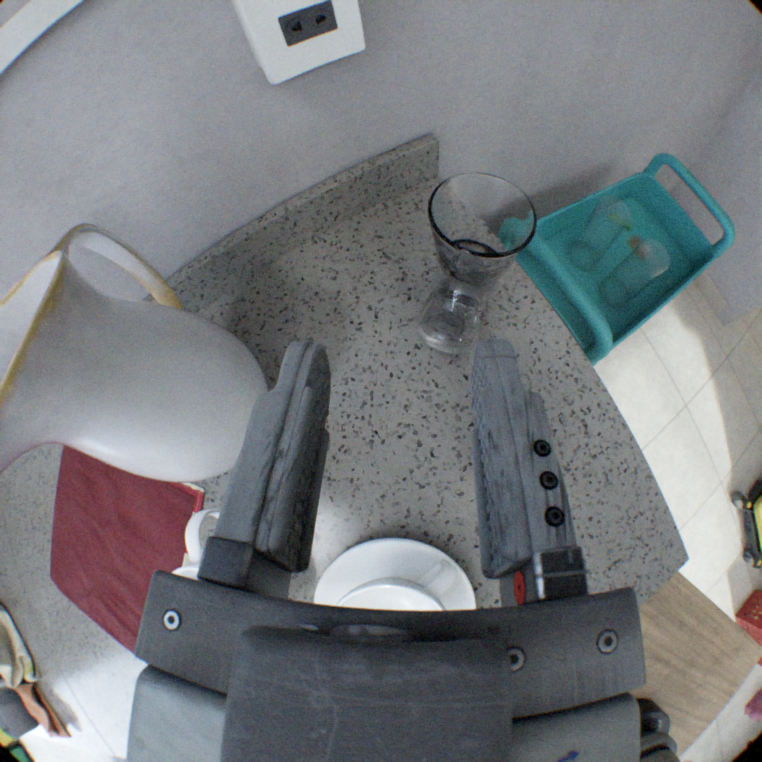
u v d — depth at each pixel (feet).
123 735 0.762
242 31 0.478
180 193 0.794
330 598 0.863
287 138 0.829
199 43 0.455
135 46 0.377
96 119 0.463
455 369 1.031
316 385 0.359
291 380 0.325
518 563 0.203
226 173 0.828
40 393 0.311
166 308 0.660
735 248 2.666
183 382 0.602
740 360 3.262
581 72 0.958
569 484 0.902
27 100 0.306
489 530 0.278
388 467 0.986
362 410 1.036
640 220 1.764
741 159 1.923
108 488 1.069
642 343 3.573
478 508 0.300
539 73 0.923
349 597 0.706
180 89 0.533
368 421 1.026
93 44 0.313
